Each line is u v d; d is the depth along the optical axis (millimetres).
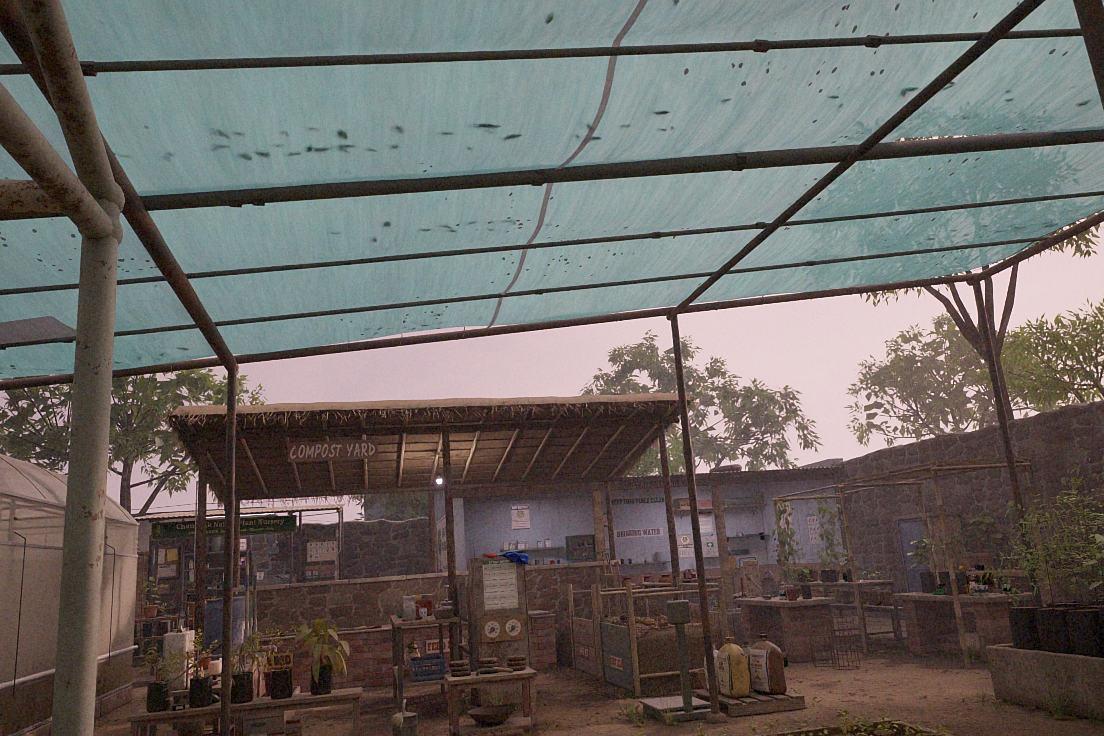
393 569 16393
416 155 3559
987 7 3672
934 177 4942
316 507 14647
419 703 8310
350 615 10792
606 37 3101
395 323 5996
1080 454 10118
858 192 4962
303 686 9667
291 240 4217
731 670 6727
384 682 9847
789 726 6001
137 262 4169
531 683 6237
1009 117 4330
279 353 6280
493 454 10589
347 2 2581
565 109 3431
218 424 8650
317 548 16156
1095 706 5559
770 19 3255
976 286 7696
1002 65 3923
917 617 9456
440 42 2921
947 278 7650
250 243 4165
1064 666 5795
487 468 11142
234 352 5953
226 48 2749
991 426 11516
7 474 7296
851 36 3559
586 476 12035
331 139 3316
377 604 10880
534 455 10834
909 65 3828
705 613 6481
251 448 9428
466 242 4761
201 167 3411
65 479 9444
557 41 3071
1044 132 4742
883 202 5192
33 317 4682
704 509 17896
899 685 7396
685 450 6762
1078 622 5801
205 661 7492
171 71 2849
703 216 4937
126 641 10095
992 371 7521
